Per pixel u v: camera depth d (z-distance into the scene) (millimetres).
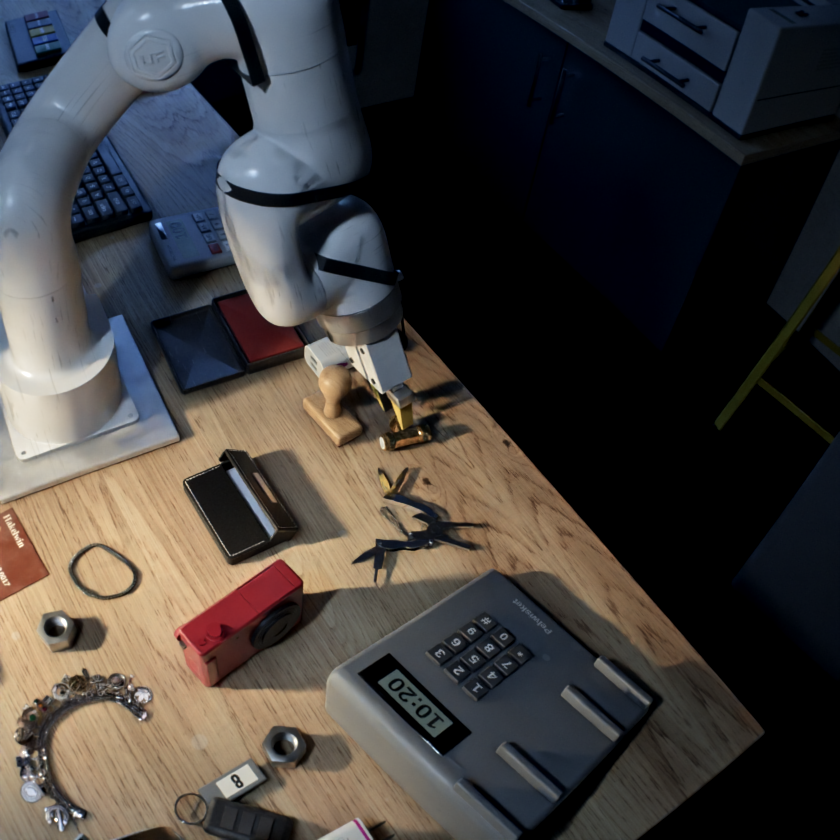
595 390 2328
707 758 718
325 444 881
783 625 1888
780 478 2226
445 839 647
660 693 755
